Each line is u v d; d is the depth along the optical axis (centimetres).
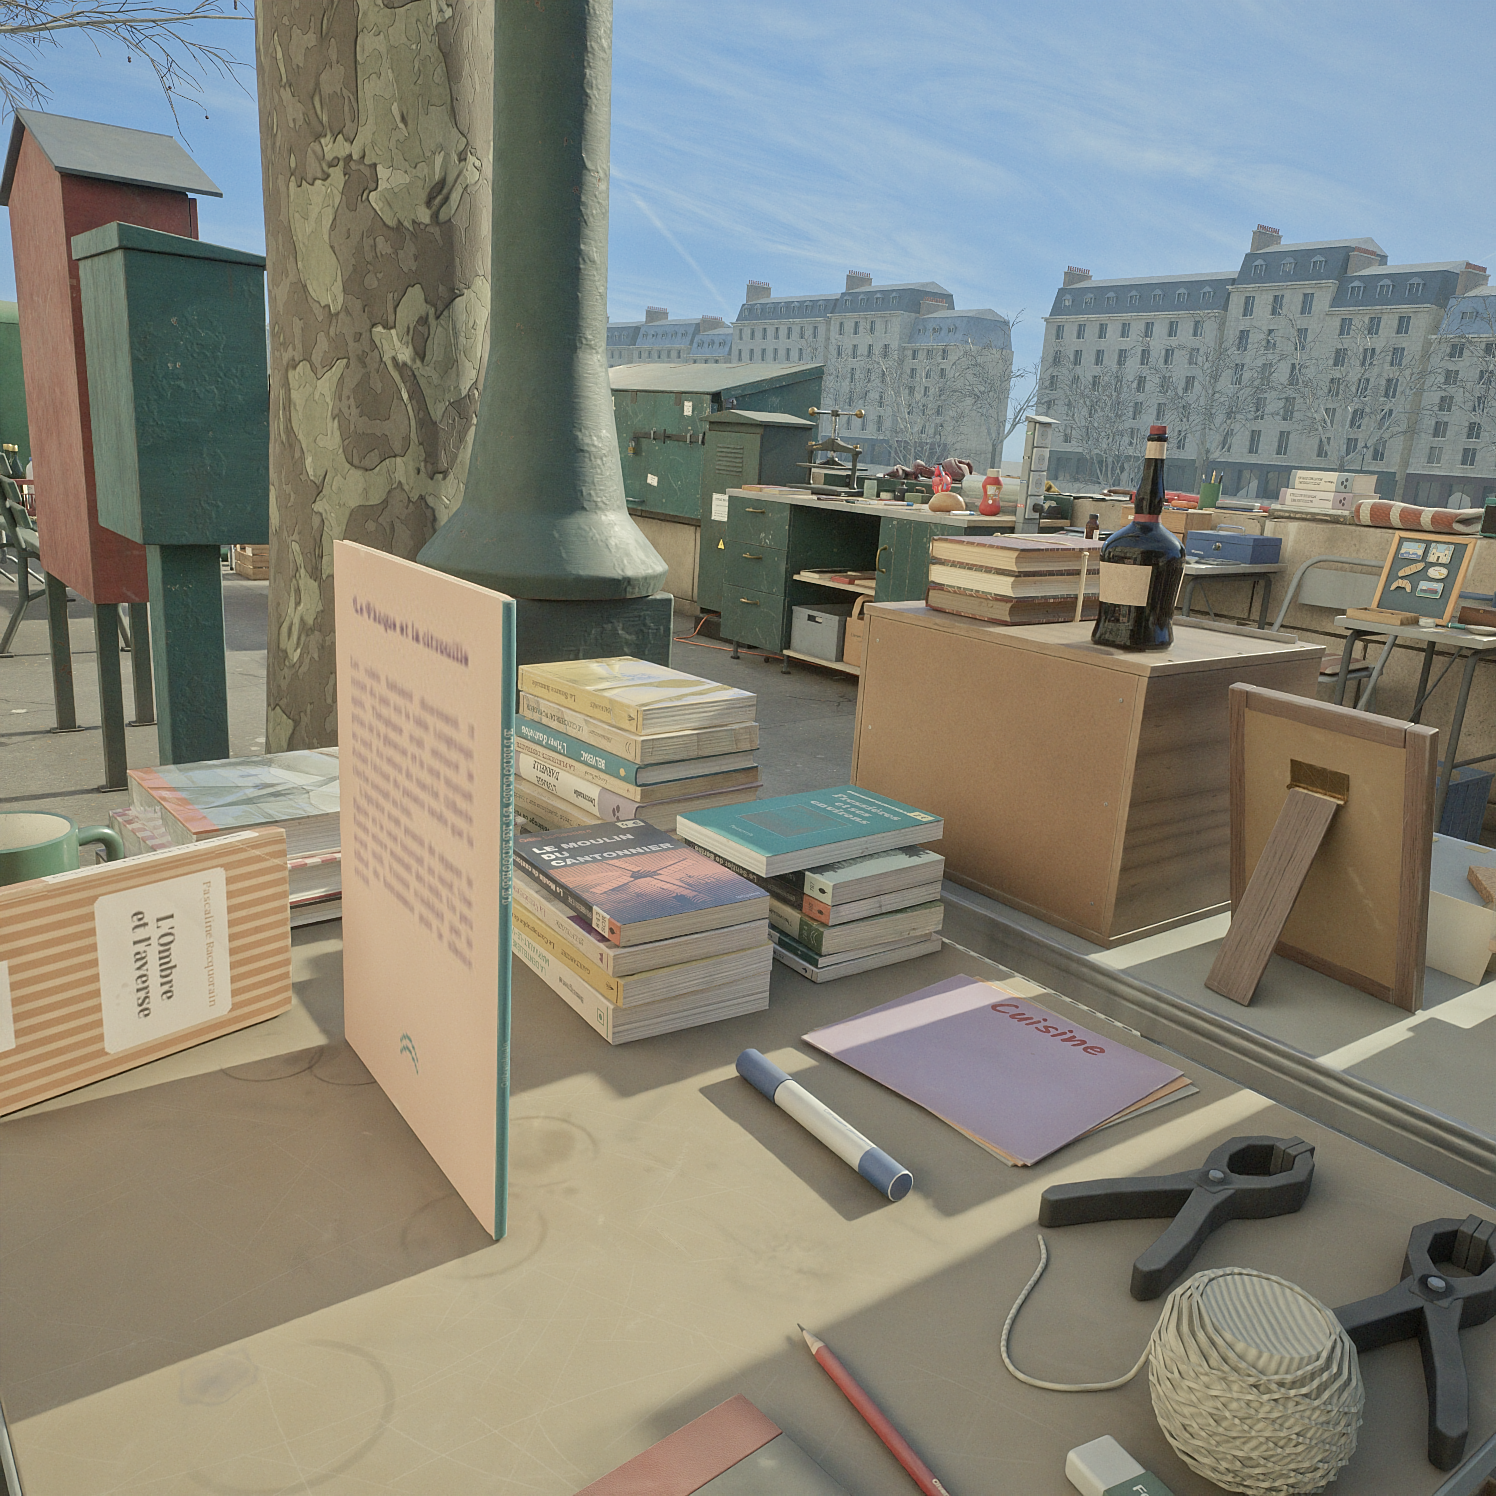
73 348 313.1
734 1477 42.7
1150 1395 49.6
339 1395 47.0
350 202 207.0
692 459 672.2
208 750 313.8
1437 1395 48.3
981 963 89.3
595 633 161.0
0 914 61.0
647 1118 66.7
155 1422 45.3
